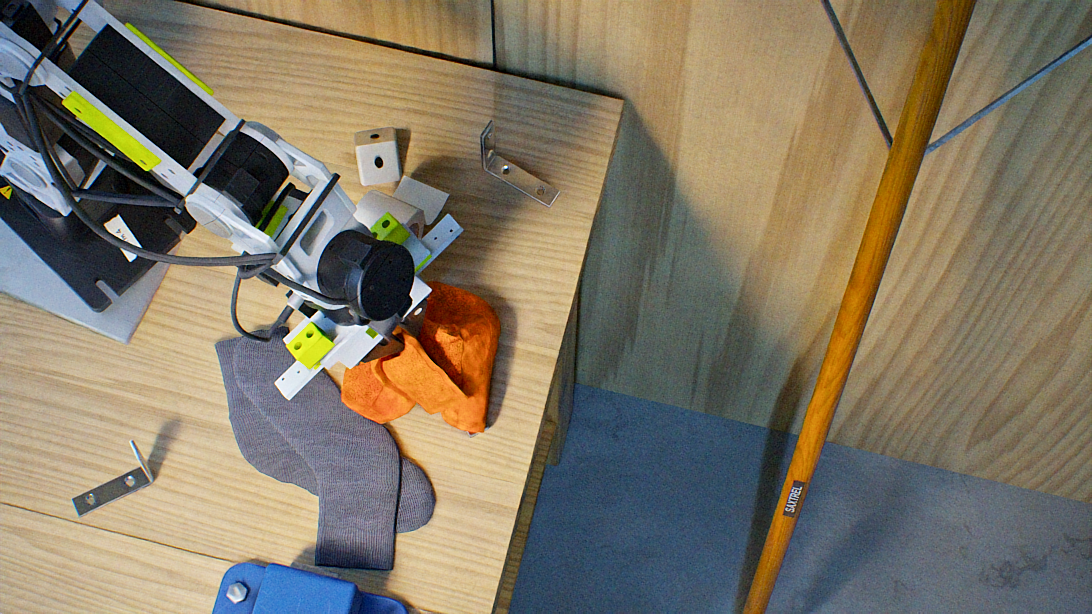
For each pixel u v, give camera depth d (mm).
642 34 1951
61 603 1887
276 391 1940
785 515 2250
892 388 2635
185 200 1646
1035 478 2815
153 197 1717
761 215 2256
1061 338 2362
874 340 2503
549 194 2022
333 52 2078
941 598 2809
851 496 2857
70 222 1943
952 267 2258
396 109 2057
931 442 2784
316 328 1768
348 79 2068
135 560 1901
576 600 2806
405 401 1938
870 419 2759
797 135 2063
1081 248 2138
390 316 1671
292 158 1655
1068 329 2334
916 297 2356
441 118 2054
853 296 1870
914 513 2849
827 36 1871
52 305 1974
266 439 1933
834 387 2006
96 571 1898
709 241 2353
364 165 2021
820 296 2420
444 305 1963
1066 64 1812
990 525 2844
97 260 1979
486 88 2065
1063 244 2140
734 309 2521
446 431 1945
